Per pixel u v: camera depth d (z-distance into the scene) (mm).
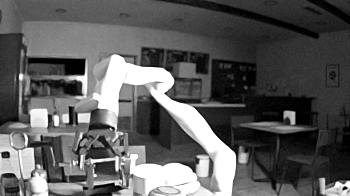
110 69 722
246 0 4423
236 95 8348
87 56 6392
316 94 6344
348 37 5227
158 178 711
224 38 7924
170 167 938
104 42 6553
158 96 1042
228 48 8160
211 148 1097
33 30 5737
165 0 4344
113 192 864
